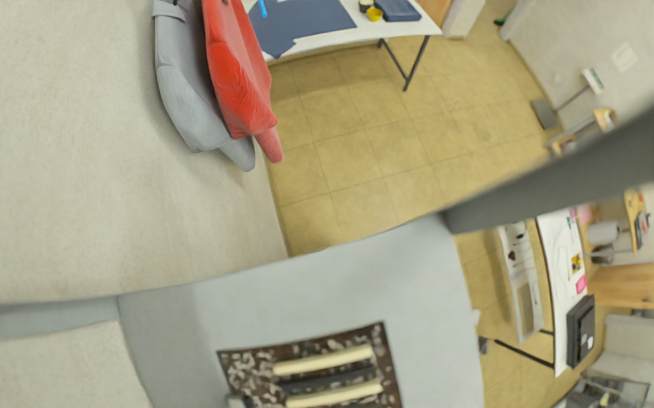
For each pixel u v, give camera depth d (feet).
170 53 1.139
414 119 6.565
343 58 7.131
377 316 0.665
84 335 0.496
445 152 6.320
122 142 1.045
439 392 0.589
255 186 4.381
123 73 1.063
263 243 3.770
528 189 0.354
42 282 0.396
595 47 3.363
